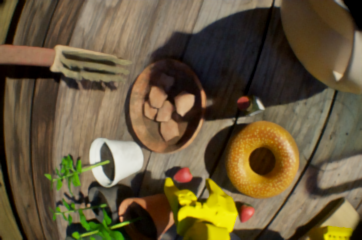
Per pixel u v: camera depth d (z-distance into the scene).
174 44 0.320
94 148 0.356
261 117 0.241
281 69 0.219
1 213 0.222
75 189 0.382
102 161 0.356
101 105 0.356
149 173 0.367
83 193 0.407
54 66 0.224
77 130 0.333
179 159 0.324
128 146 0.352
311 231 0.178
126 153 0.334
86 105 0.328
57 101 0.286
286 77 0.216
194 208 0.183
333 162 0.177
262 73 0.236
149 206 0.274
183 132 0.308
